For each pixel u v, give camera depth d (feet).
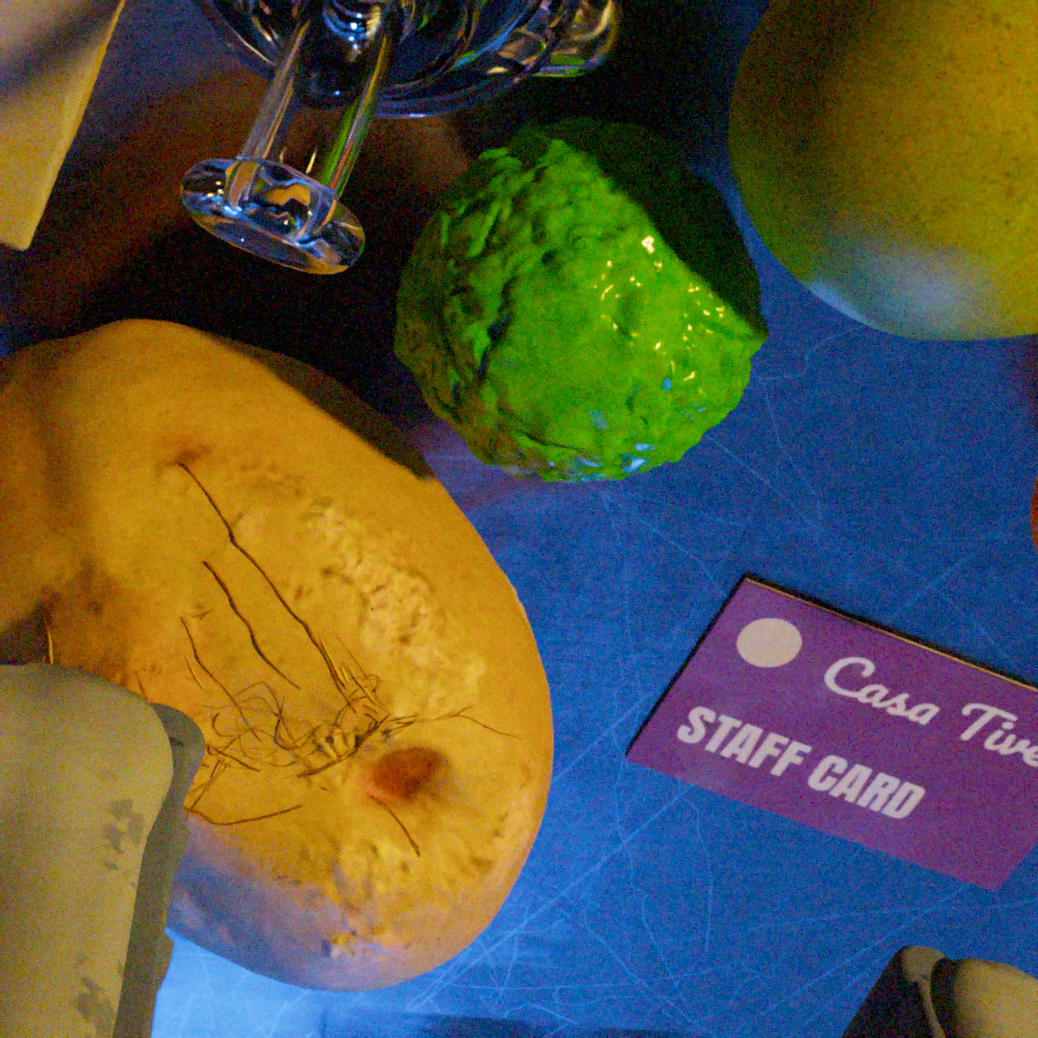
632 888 1.882
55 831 0.383
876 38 1.240
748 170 1.305
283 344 1.602
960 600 1.688
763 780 1.797
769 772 1.792
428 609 1.413
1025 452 1.609
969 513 1.643
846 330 1.563
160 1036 2.212
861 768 1.783
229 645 1.391
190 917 1.487
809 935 1.900
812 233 1.280
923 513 1.646
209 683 1.397
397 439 1.502
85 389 1.436
